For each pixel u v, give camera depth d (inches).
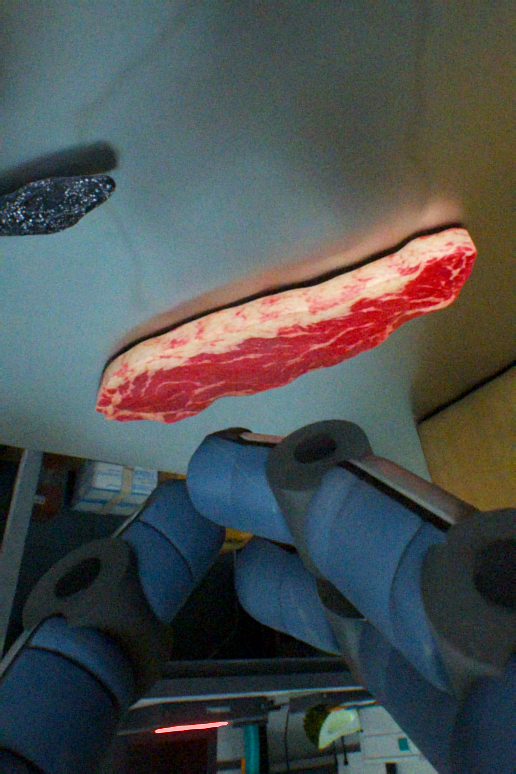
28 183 5.02
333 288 6.24
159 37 4.10
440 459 9.04
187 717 46.78
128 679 3.07
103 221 5.45
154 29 4.05
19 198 4.79
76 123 4.59
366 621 2.98
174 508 3.85
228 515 3.31
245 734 56.31
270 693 50.04
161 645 3.43
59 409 8.26
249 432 3.87
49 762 2.54
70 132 4.65
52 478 65.11
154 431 9.10
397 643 2.17
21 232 4.93
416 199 5.60
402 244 6.11
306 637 3.38
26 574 65.08
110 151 4.83
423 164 5.26
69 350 7.10
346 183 5.36
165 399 7.46
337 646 3.27
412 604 2.06
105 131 4.67
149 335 7.00
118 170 5.00
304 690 51.05
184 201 5.35
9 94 4.34
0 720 2.61
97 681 2.91
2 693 2.73
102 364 7.42
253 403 8.66
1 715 2.63
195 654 71.02
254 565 3.71
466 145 5.13
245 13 4.02
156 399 7.46
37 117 4.52
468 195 5.62
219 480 3.35
